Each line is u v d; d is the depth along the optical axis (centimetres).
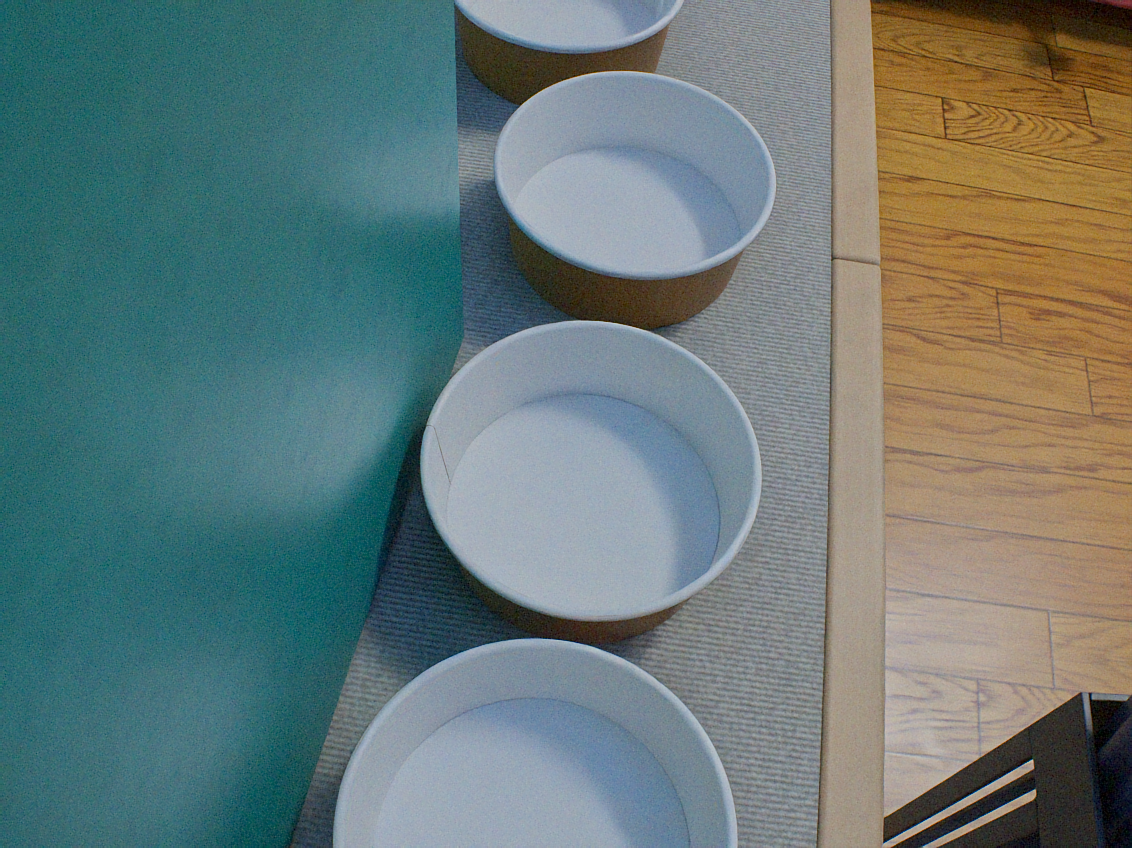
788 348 58.7
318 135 28.4
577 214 61.5
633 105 62.2
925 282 116.8
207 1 20.4
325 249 31.2
